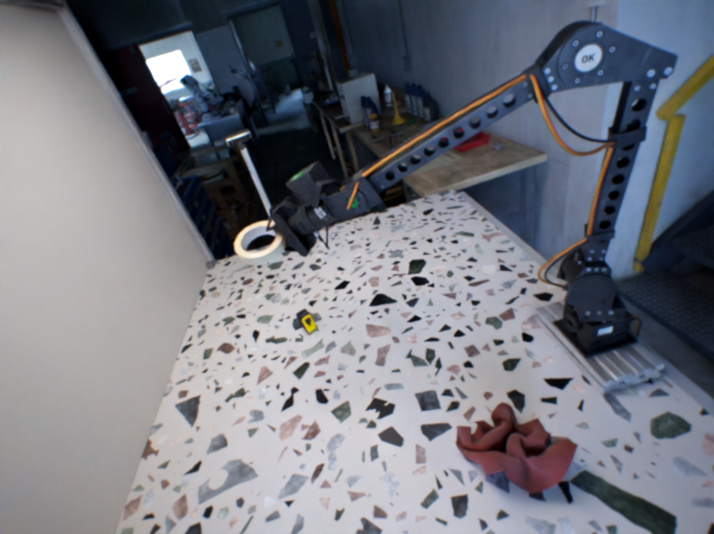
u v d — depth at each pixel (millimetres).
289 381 914
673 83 1352
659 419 631
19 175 741
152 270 1117
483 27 1901
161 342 1050
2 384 587
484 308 952
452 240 1253
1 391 582
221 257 2467
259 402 883
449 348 873
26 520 561
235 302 1276
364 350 936
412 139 554
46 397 654
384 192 686
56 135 882
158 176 1323
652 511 533
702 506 523
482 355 832
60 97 939
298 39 8717
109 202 1008
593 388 705
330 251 1403
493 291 996
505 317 909
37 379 647
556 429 660
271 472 729
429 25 2489
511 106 539
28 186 755
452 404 751
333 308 1110
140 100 8663
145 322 1005
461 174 1698
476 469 639
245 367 995
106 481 725
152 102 8733
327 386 871
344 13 4688
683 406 638
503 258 1103
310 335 1036
